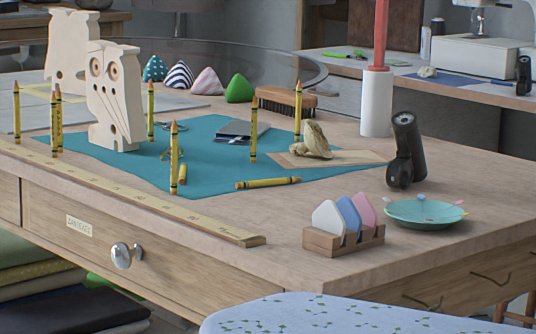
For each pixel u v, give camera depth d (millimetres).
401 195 1312
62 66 1874
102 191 1288
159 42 3195
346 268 1050
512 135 3331
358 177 1390
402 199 1295
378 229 1117
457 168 1451
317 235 1087
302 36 3947
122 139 1472
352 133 1645
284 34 4039
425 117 3081
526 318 2710
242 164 1436
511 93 2647
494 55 2818
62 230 1405
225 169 1408
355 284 1042
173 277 1231
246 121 1661
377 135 1620
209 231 1142
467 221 1214
